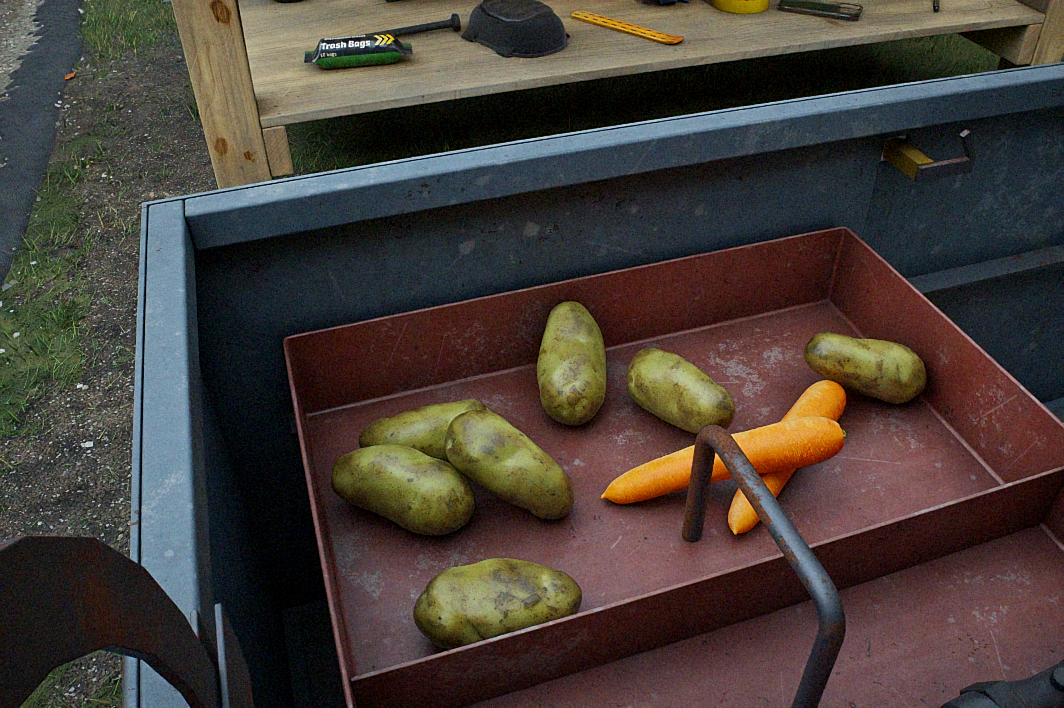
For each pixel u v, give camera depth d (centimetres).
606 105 201.9
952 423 71.1
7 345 137.7
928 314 71.2
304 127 195.1
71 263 155.3
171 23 249.1
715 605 55.4
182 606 35.0
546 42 159.9
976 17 176.9
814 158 75.2
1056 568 60.6
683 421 68.1
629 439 70.9
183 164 183.2
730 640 56.8
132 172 180.9
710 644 56.6
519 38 158.8
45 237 162.1
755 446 62.4
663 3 179.6
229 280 65.0
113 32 245.2
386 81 152.8
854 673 54.8
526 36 158.5
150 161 184.7
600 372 71.1
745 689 54.2
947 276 88.5
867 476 67.5
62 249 158.8
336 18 178.1
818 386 70.4
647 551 62.4
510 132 191.7
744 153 69.6
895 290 74.7
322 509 65.4
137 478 40.3
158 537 37.7
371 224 65.9
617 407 73.8
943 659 55.4
